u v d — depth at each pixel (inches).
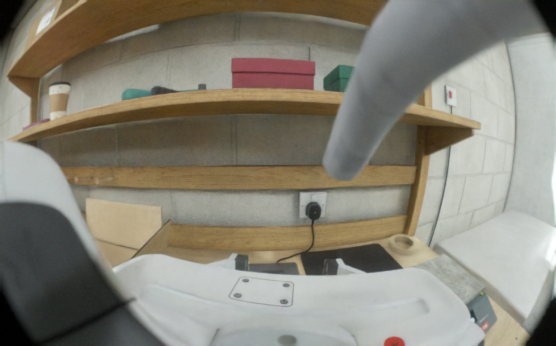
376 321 2.40
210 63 20.78
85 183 20.05
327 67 22.02
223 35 20.15
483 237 21.24
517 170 27.92
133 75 19.82
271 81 13.77
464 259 18.01
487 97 24.94
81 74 18.15
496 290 9.68
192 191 23.60
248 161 23.50
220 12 18.29
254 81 13.60
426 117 12.94
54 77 16.77
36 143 17.28
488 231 22.36
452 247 21.78
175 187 21.53
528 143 22.73
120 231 12.80
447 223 29.23
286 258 22.46
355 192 25.50
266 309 2.88
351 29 21.14
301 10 18.51
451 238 24.29
